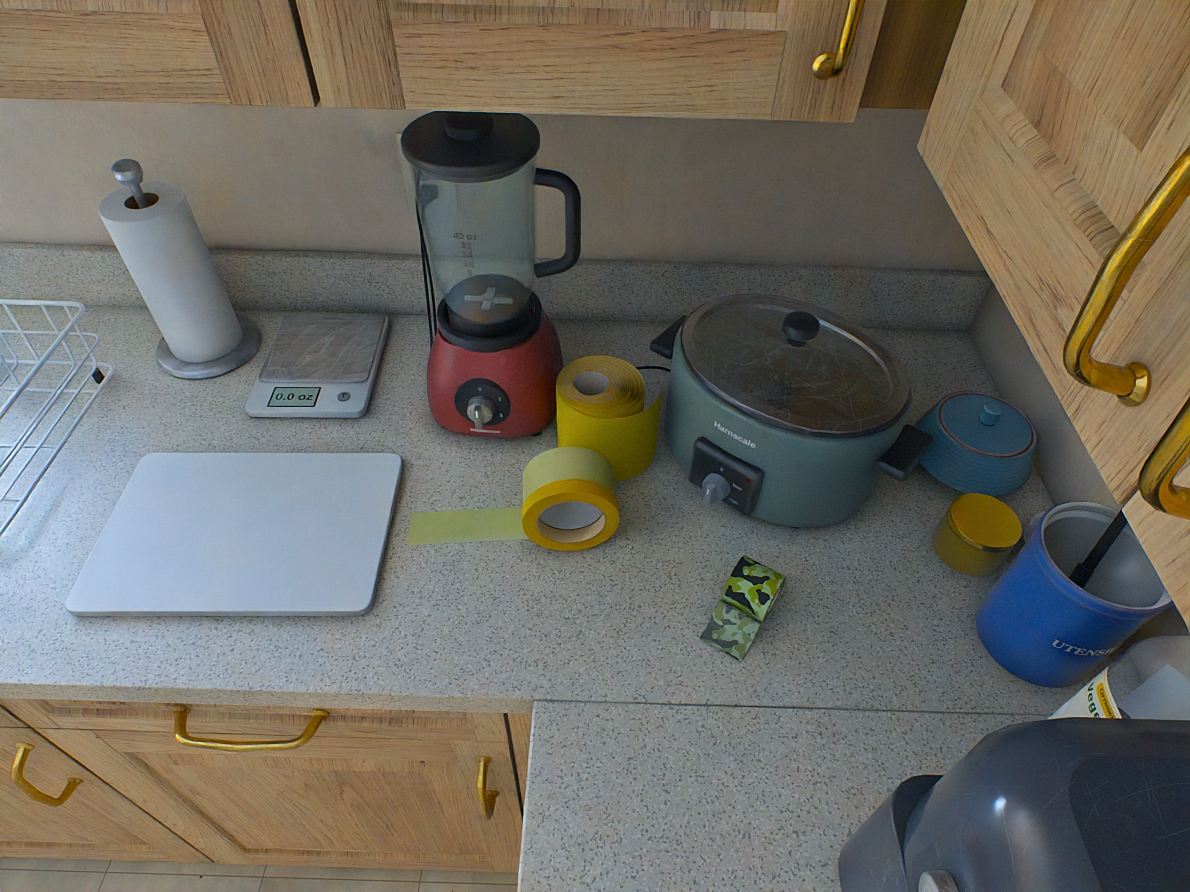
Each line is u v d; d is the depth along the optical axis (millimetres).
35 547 869
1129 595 743
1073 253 393
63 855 1359
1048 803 398
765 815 688
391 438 996
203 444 982
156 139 993
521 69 599
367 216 1070
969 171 508
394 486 925
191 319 1019
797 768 717
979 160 495
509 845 1243
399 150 990
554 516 888
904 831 520
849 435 779
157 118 972
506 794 1053
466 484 945
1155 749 417
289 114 964
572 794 697
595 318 1170
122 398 1037
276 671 773
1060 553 788
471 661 784
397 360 1101
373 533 877
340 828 1198
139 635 797
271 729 898
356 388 1035
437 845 1258
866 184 1017
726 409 813
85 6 573
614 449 906
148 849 1323
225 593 820
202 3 569
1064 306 399
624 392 910
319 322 1122
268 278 1129
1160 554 326
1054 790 401
